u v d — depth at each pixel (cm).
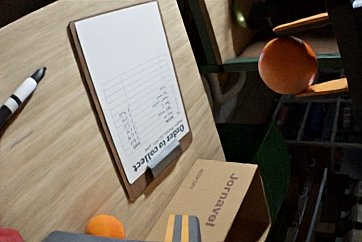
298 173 256.9
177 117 62.4
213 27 79.5
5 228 29.2
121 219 50.0
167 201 60.9
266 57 28.1
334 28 22.8
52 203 38.6
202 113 71.6
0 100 32.1
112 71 47.2
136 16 51.1
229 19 87.8
